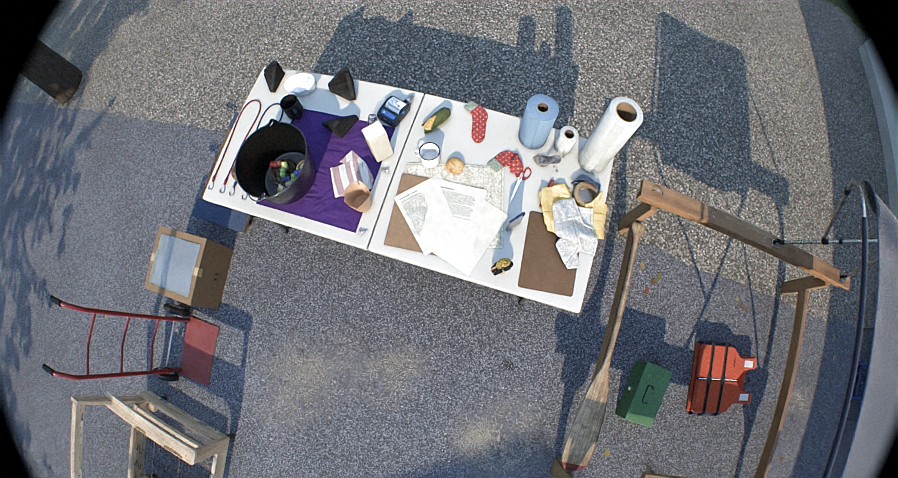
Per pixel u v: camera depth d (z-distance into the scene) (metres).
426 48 2.689
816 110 2.630
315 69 2.681
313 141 1.789
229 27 2.794
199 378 2.338
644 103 2.607
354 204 1.729
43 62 2.182
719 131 2.576
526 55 2.670
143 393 2.089
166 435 1.748
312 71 2.679
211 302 2.312
